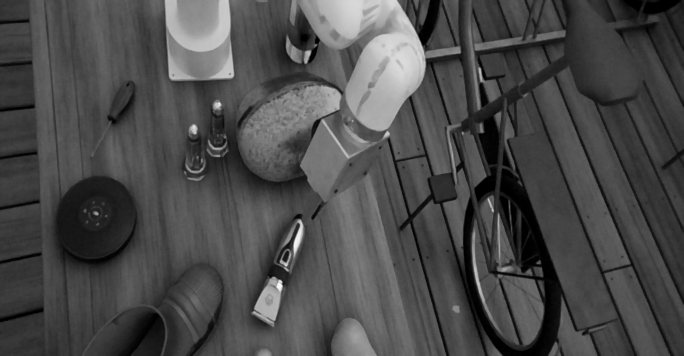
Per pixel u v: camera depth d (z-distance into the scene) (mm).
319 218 1105
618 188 2402
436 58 2437
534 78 1590
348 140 793
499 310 2081
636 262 2283
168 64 1154
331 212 1115
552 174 1638
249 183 1101
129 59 1146
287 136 1039
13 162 1908
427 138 2297
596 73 1327
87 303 960
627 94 1332
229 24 1136
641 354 2138
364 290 1069
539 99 2497
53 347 926
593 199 2356
